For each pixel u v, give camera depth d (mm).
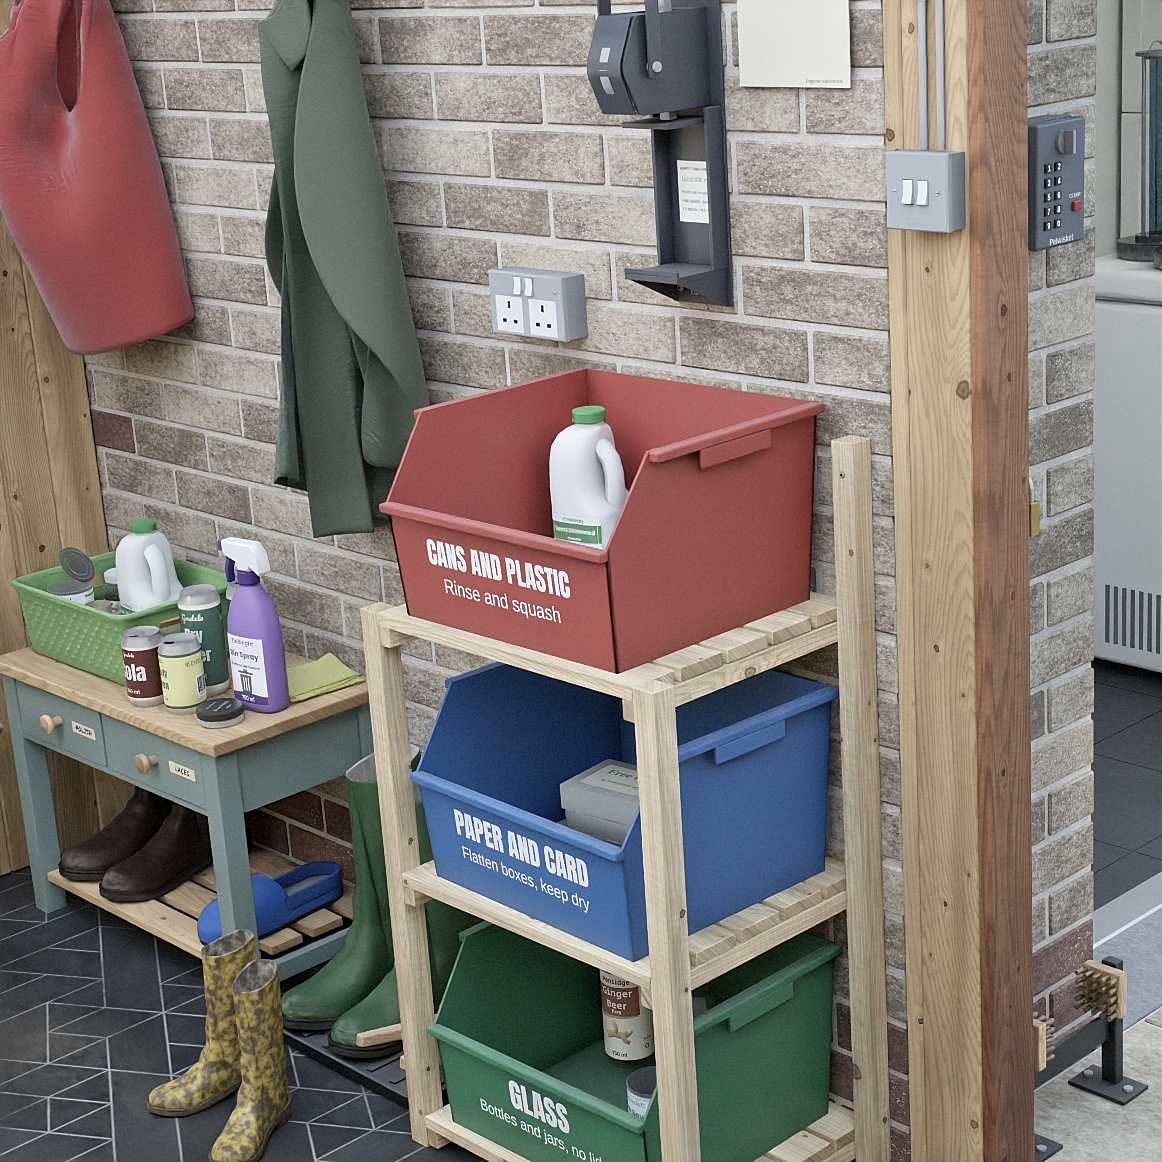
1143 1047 3321
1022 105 2574
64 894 4043
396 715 2999
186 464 3963
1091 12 2881
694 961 2771
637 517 2613
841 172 2700
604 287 3057
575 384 3076
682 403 2965
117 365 4051
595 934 2794
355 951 3574
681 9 2780
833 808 2983
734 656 2719
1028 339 2911
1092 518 3087
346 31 3181
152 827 4010
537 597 2711
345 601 3706
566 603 2674
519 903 2903
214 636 3618
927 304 2654
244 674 3544
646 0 2701
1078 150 2809
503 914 2907
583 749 3183
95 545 4211
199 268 3775
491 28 3094
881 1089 3025
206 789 3498
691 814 2763
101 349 3801
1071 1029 3281
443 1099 3284
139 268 3725
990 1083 2891
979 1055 2899
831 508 2856
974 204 2563
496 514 3005
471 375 3316
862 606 2817
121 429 4096
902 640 2817
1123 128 6734
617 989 3201
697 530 2692
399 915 3083
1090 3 2876
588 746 3189
